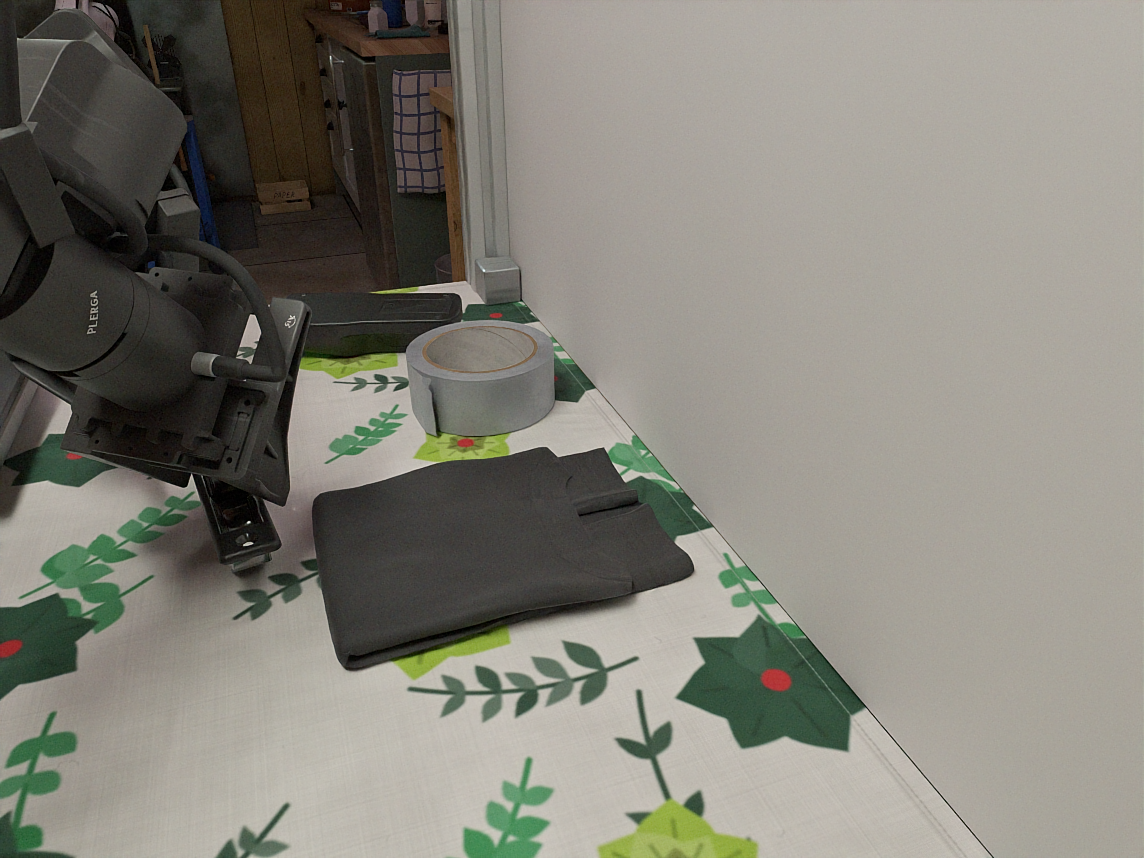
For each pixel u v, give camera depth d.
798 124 0.358
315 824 0.333
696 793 0.346
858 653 0.383
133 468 0.462
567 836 0.329
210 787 0.348
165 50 3.710
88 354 0.350
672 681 0.399
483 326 0.664
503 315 0.804
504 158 0.803
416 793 0.346
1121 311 0.232
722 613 0.440
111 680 0.400
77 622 0.435
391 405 0.644
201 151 4.162
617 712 0.383
